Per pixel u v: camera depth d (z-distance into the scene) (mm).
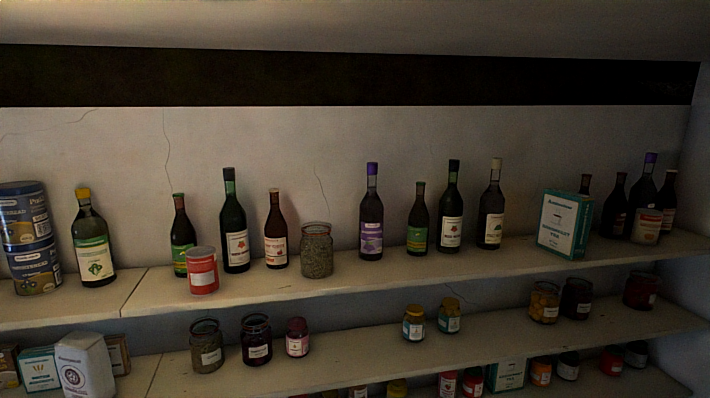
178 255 987
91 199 1001
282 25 674
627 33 757
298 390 1013
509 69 1216
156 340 1146
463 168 1214
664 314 1362
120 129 976
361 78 1124
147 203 1036
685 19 628
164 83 1016
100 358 933
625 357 1531
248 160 1066
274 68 1065
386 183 1169
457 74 1184
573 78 1274
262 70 1059
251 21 640
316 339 1221
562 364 1437
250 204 1101
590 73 1283
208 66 1028
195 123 1010
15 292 933
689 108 1345
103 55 969
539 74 1243
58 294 923
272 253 1041
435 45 916
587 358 1573
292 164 1096
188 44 895
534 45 917
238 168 1067
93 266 938
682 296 1412
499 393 1378
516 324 1302
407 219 1219
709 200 1309
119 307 864
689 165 1364
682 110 1340
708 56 1147
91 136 964
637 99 1351
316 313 1244
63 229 1008
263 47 946
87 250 924
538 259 1124
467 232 1278
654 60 1257
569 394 1375
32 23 654
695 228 1356
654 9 560
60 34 761
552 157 1276
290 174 1102
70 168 970
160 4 527
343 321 1273
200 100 1046
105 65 976
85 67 968
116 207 1021
